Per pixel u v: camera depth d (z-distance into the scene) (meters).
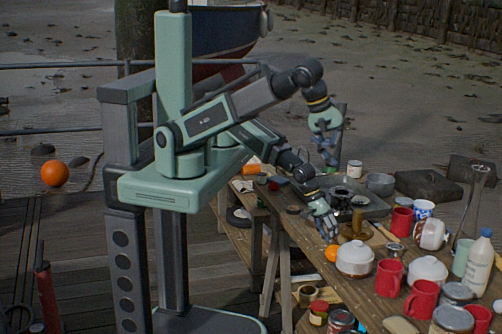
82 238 3.433
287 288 2.255
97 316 2.690
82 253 3.256
